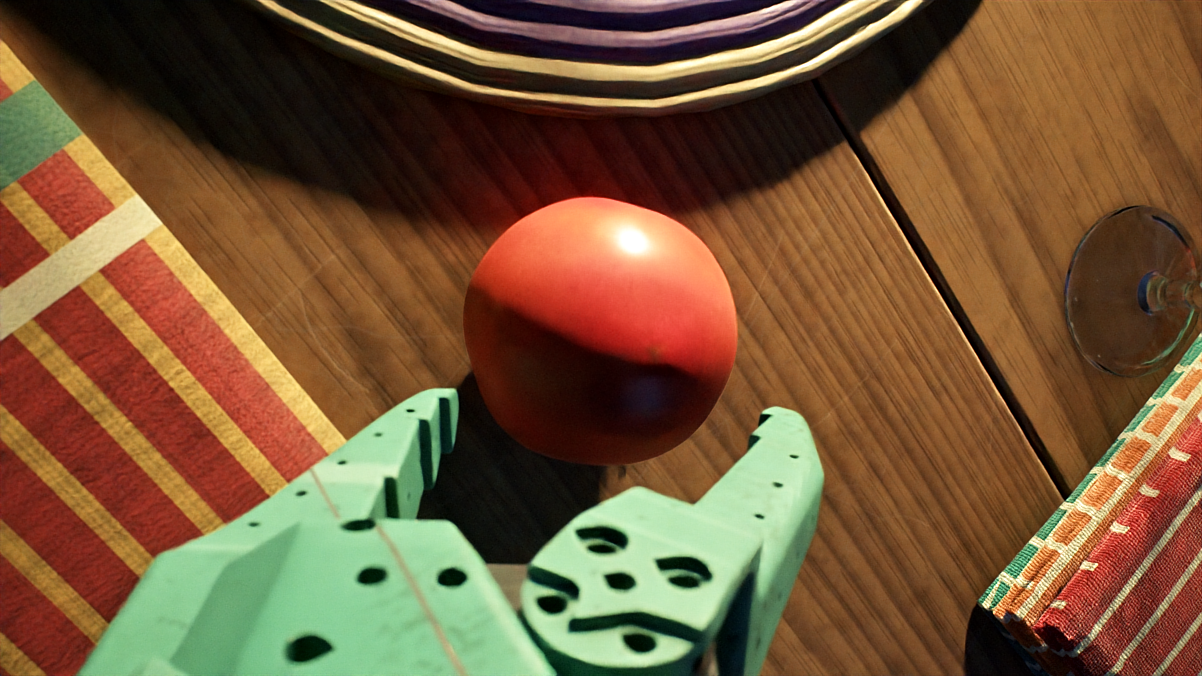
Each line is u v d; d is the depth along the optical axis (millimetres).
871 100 240
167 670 69
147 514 192
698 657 90
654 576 95
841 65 236
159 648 96
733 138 228
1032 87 255
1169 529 257
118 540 191
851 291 243
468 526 216
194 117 190
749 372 236
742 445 237
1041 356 265
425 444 159
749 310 234
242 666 84
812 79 236
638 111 214
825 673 252
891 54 240
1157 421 267
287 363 200
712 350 179
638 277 172
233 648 88
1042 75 256
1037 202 260
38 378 183
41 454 185
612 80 211
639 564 97
